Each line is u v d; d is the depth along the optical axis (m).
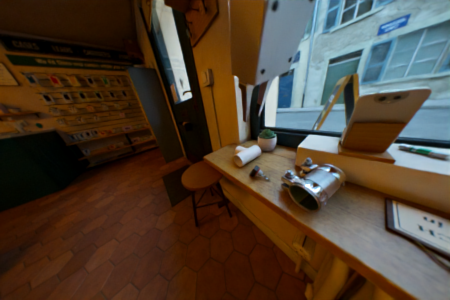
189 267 0.585
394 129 0.187
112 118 2.214
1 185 1.221
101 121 2.123
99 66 1.963
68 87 1.801
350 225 0.175
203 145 1.051
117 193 1.267
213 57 0.519
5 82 1.473
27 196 1.343
